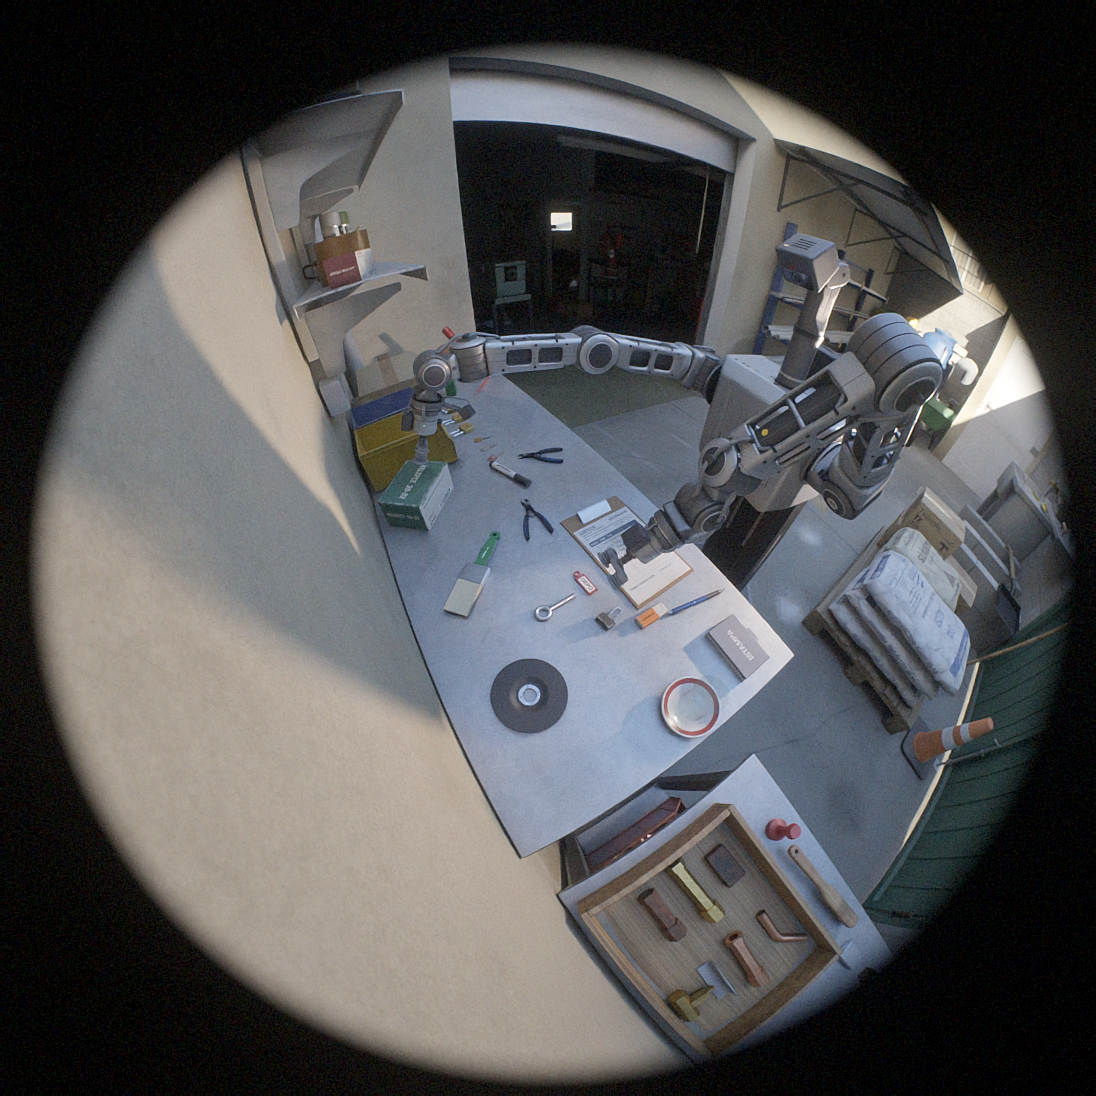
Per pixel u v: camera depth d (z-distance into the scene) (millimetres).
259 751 98
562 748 477
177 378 106
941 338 2242
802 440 325
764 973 254
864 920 278
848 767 1040
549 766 461
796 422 328
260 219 250
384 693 294
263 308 278
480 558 674
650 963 317
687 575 659
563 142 1403
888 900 552
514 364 602
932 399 2490
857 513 487
